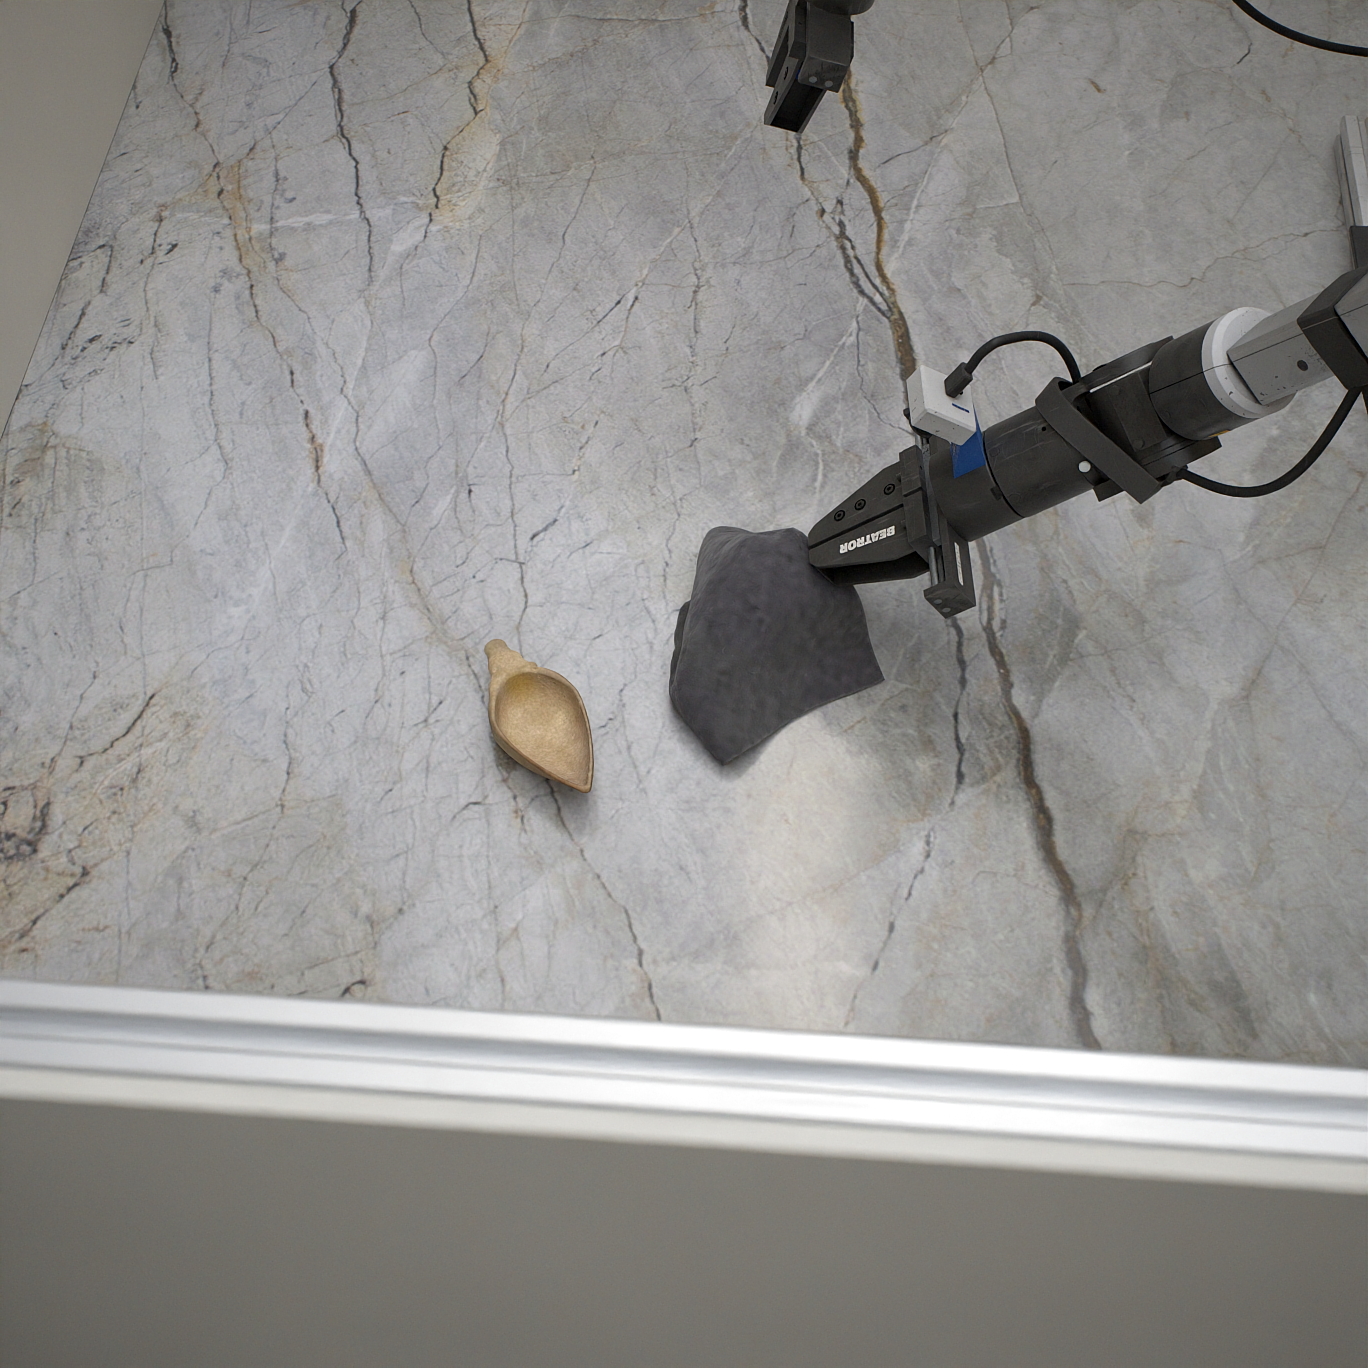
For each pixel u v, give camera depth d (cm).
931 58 162.3
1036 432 113.5
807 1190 40.3
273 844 120.2
